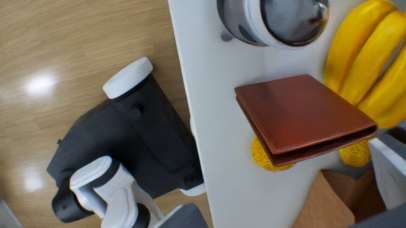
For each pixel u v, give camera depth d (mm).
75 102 1050
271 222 407
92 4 890
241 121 317
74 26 916
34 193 1246
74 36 933
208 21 264
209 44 274
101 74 1013
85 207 869
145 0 911
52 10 873
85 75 1007
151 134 933
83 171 870
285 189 376
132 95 843
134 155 990
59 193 891
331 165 368
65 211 857
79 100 1049
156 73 1037
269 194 376
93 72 1006
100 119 913
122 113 891
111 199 621
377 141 67
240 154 338
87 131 928
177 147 966
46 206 1293
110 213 571
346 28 251
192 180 977
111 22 931
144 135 932
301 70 296
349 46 252
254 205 383
